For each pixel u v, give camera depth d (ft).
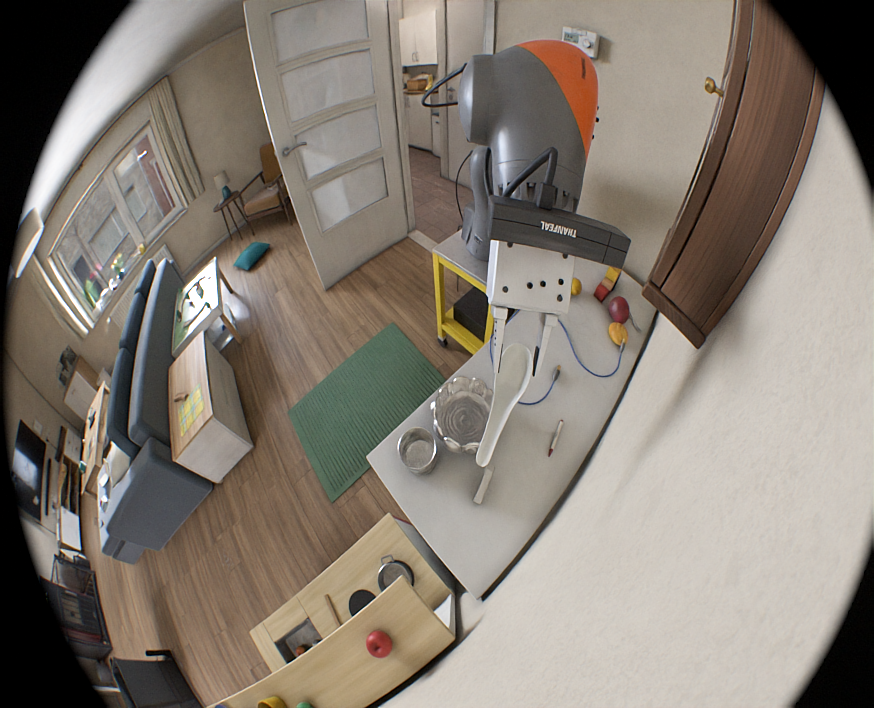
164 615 1.986
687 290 0.807
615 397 2.095
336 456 4.382
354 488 4.140
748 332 0.448
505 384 1.100
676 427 0.736
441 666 0.913
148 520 2.287
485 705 0.434
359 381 5.118
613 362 2.273
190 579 2.758
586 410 2.049
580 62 0.484
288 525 3.739
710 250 0.631
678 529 0.403
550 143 0.616
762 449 0.240
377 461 1.887
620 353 2.294
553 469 1.830
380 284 6.488
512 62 0.520
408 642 1.032
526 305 0.873
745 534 0.191
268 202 7.504
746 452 0.291
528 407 2.080
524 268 0.833
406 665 0.959
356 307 6.126
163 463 2.487
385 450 1.929
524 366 1.073
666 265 0.846
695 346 0.861
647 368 1.757
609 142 2.282
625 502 0.795
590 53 1.569
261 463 4.256
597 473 1.411
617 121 2.019
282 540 3.593
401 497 1.762
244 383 5.141
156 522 2.487
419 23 6.738
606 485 1.122
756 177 0.310
